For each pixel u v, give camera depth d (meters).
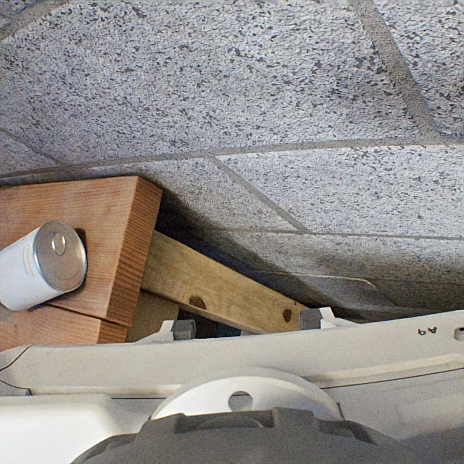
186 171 0.550
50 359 0.177
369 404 0.131
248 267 0.969
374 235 0.614
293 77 0.330
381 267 0.746
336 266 0.803
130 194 0.569
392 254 0.669
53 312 0.593
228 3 0.270
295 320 0.939
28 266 0.523
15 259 0.537
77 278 0.563
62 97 0.429
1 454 0.124
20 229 0.697
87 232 0.596
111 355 0.179
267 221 0.659
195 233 0.805
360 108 0.346
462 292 0.784
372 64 0.293
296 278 0.960
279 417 0.076
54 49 0.350
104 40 0.330
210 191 0.596
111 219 0.576
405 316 1.113
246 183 0.547
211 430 0.071
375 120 0.356
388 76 0.300
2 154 0.630
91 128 0.486
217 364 0.167
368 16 0.252
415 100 0.317
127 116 0.444
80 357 0.178
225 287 0.765
